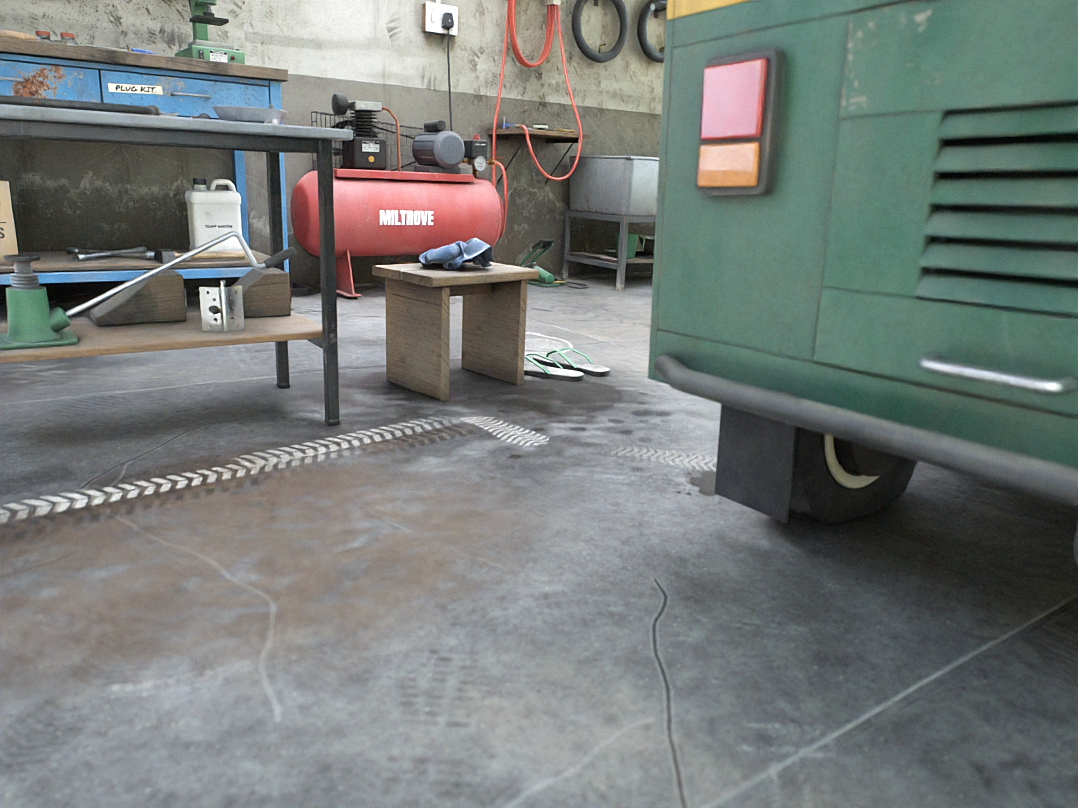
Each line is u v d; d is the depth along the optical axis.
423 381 1.935
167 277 1.641
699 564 1.146
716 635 0.968
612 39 4.218
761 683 0.879
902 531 1.289
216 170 3.278
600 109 4.286
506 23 3.808
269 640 0.916
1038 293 0.703
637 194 3.858
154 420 1.667
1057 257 0.688
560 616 0.994
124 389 1.879
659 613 1.011
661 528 1.259
